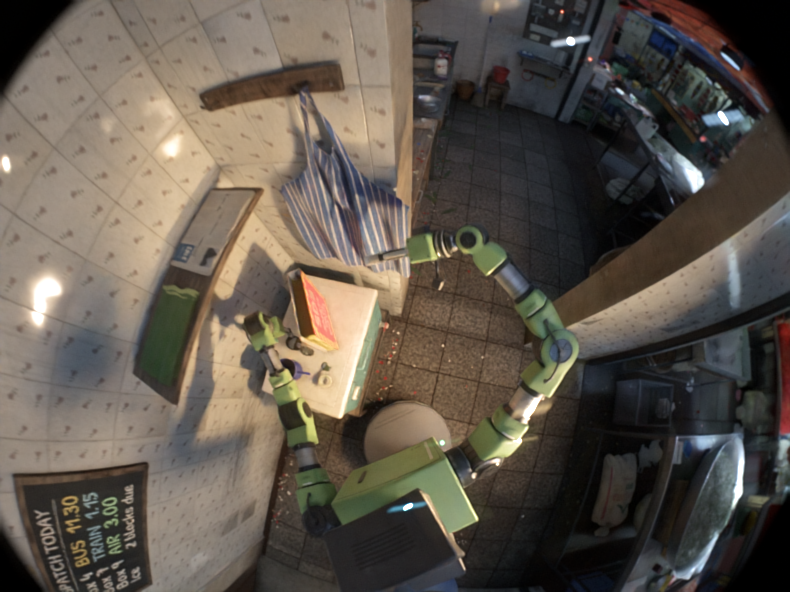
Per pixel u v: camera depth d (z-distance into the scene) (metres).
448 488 0.470
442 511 0.453
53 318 0.245
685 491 0.470
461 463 0.520
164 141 0.420
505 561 1.220
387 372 1.749
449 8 1.562
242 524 1.125
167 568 0.467
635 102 1.663
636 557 0.471
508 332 1.766
